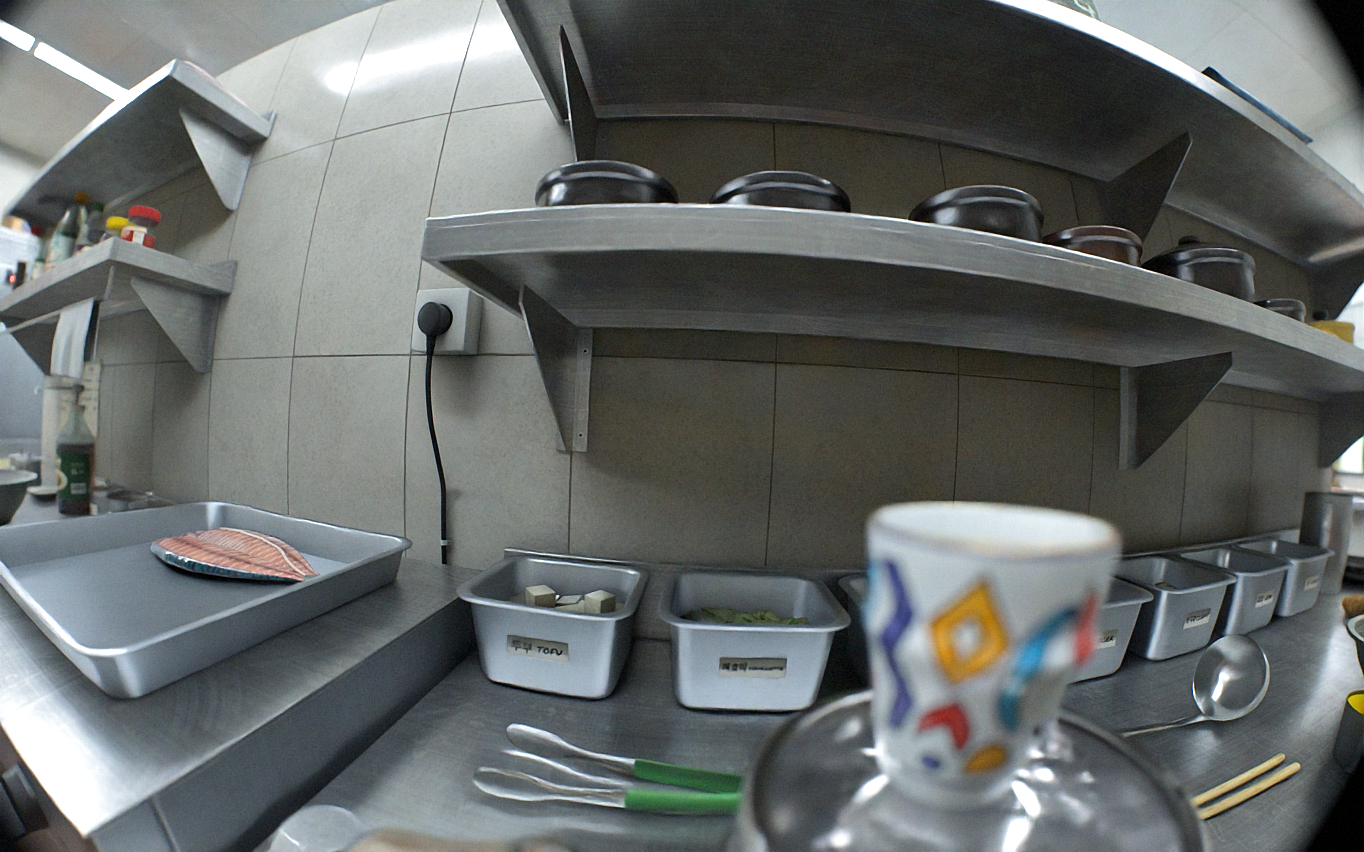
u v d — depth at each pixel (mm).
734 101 560
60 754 88
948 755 98
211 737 162
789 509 561
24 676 113
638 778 291
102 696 144
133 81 1010
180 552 356
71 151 444
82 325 419
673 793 254
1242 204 420
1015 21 317
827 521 557
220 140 582
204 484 648
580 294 510
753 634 375
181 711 169
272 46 1168
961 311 458
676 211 308
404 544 483
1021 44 346
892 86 479
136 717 145
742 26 418
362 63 639
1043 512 135
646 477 577
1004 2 286
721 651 378
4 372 915
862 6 360
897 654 111
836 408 559
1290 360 342
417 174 617
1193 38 704
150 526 410
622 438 580
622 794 253
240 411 640
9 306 459
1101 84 352
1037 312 417
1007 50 362
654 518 575
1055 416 530
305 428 624
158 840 98
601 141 589
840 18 384
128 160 583
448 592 468
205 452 649
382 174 623
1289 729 145
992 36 350
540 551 568
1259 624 313
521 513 590
